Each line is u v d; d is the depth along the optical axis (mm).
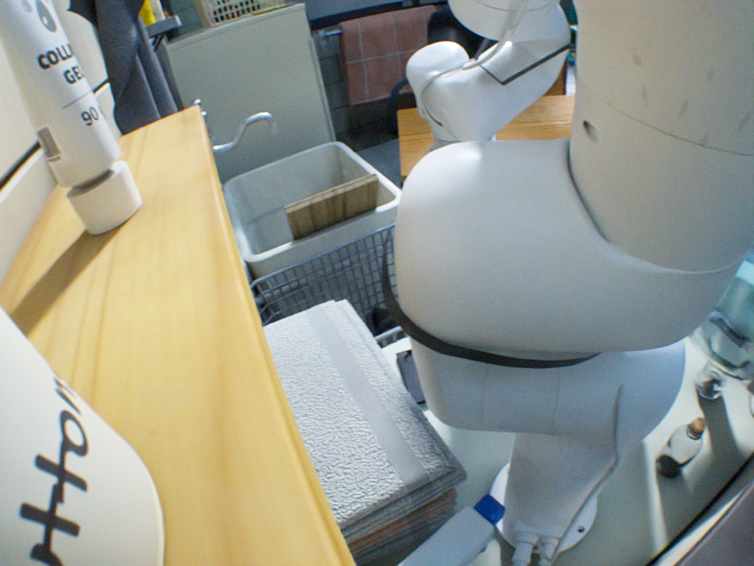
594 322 148
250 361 99
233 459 80
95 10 332
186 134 262
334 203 887
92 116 147
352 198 903
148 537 60
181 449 82
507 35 255
